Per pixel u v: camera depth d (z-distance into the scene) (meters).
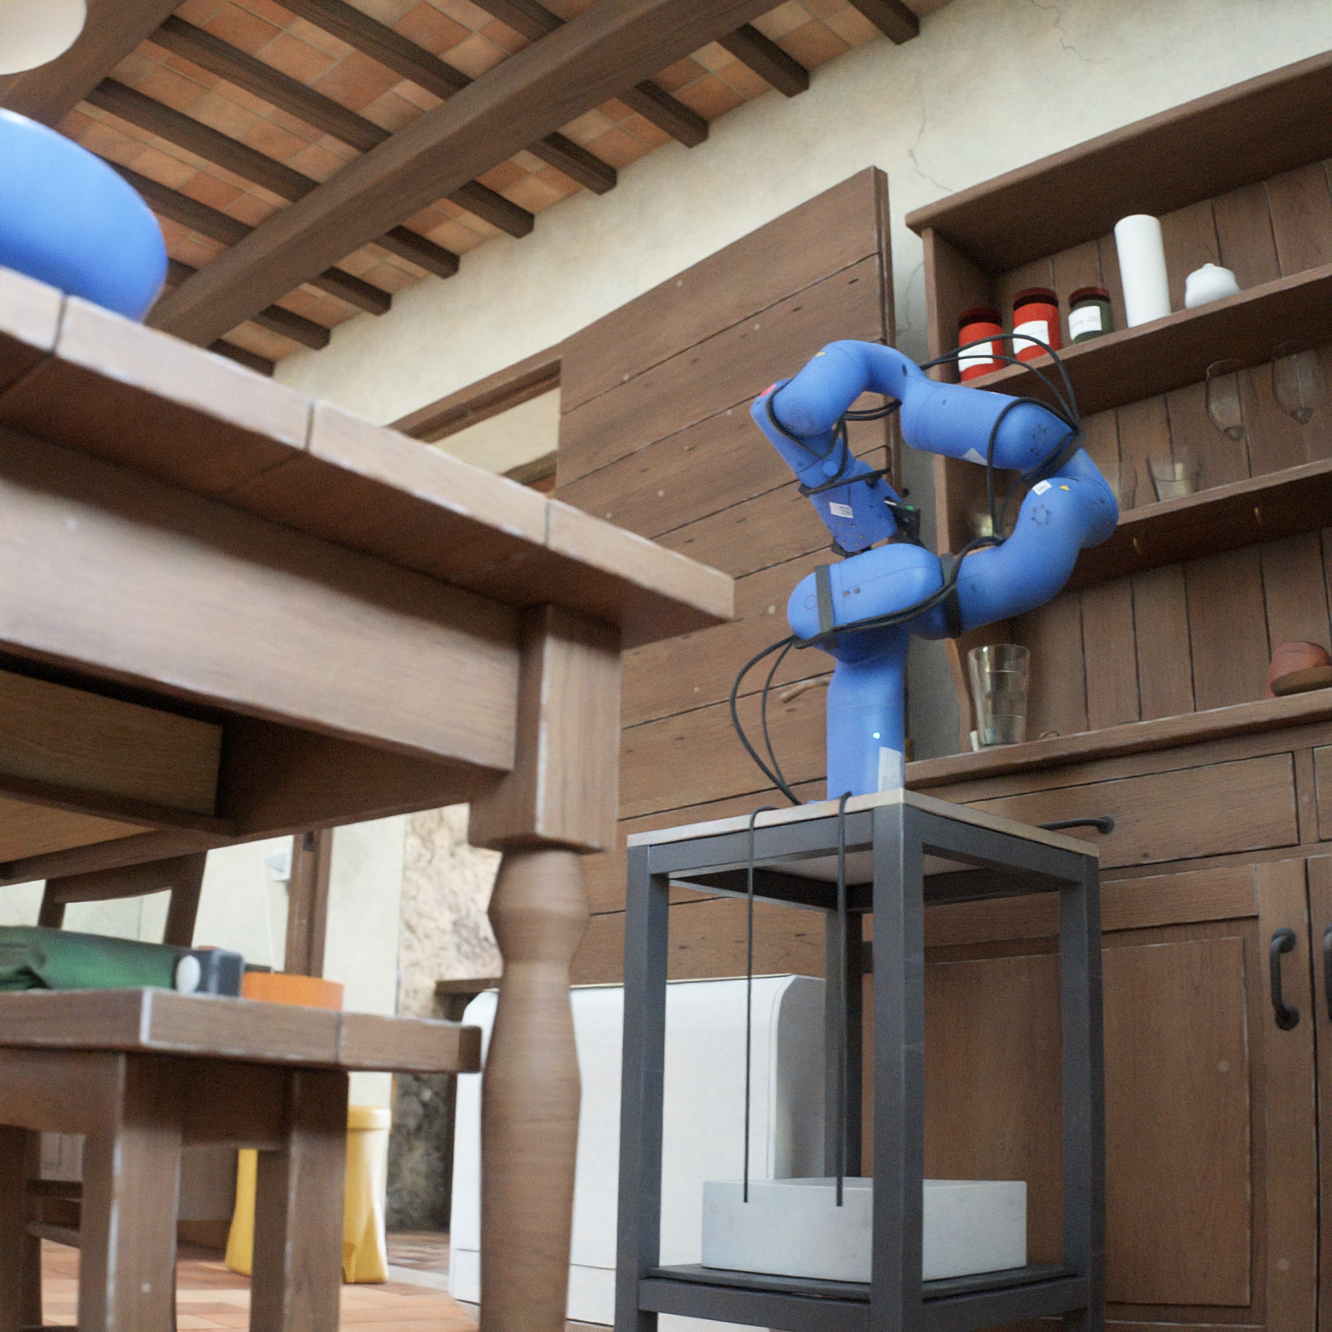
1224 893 1.725
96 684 1.244
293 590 0.890
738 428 2.785
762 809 1.620
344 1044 0.947
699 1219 2.129
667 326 3.021
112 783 1.212
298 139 3.447
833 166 3.058
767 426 1.899
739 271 2.878
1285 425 2.224
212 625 0.842
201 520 0.848
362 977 3.737
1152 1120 1.723
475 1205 2.456
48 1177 3.648
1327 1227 1.537
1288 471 1.996
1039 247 2.586
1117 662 2.349
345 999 3.686
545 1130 0.939
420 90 3.273
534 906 0.975
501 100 3.072
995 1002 1.911
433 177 3.343
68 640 0.772
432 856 5.274
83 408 0.744
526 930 0.976
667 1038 2.256
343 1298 2.884
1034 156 2.695
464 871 5.363
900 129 2.948
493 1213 0.930
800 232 2.762
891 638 1.826
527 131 3.173
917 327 2.807
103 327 0.708
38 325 0.681
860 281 2.610
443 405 3.686
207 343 4.102
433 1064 0.998
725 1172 2.118
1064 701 2.402
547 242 3.693
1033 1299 1.535
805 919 2.408
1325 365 2.192
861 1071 1.967
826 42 3.081
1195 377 2.328
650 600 1.009
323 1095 1.043
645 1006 1.711
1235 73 2.419
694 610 1.026
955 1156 1.897
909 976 1.467
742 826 1.660
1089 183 2.388
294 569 0.893
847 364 1.840
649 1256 1.644
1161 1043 1.739
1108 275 2.511
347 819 1.175
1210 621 2.250
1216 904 1.729
